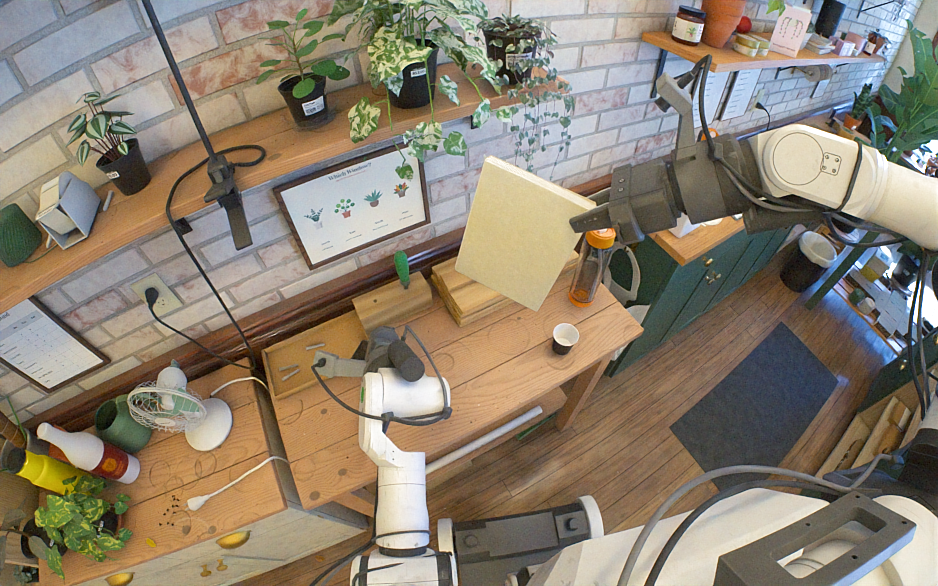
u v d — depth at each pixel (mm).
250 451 767
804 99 1595
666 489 1390
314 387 873
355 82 637
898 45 1907
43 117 373
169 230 634
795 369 1676
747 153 316
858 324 1822
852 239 2187
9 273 378
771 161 284
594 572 204
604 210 426
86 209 420
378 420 477
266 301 888
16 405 622
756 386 1641
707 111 1207
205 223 667
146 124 489
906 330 1489
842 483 244
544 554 1140
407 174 547
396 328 975
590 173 1161
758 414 1547
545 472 1479
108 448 633
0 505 508
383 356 588
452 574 396
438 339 952
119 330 698
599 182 1184
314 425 812
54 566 445
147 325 739
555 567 228
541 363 902
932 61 1200
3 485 543
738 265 1535
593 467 1479
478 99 575
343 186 776
